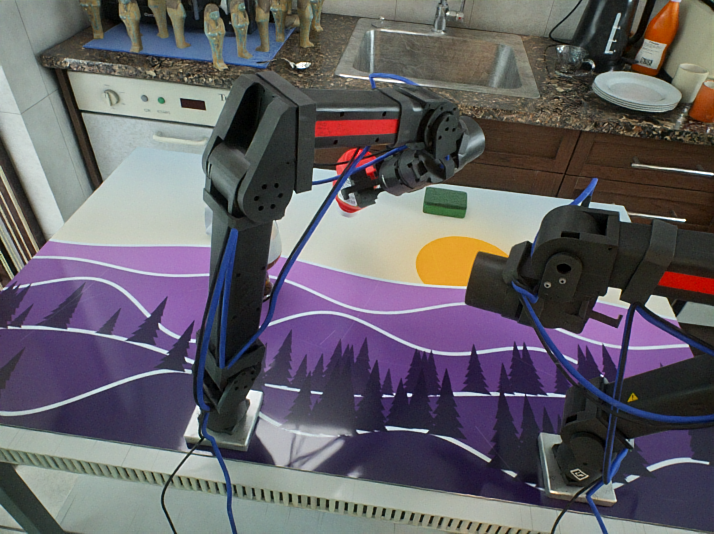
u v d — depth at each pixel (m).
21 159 1.384
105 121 1.463
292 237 1.045
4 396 0.732
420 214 1.134
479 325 0.895
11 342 0.803
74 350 0.799
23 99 1.294
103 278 0.922
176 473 0.667
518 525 0.646
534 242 0.514
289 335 0.850
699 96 1.242
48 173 1.422
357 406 0.757
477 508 0.659
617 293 0.981
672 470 0.713
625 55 1.604
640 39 1.664
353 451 0.703
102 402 0.735
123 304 0.878
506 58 1.614
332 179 0.721
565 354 0.858
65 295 0.885
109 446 0.689
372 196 0.763
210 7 1.223
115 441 0.694
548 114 1.234
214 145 0.506
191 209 1.094
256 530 1.119
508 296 0.527
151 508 1.140
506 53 1.611
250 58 1.374
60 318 0.846
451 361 0.831
